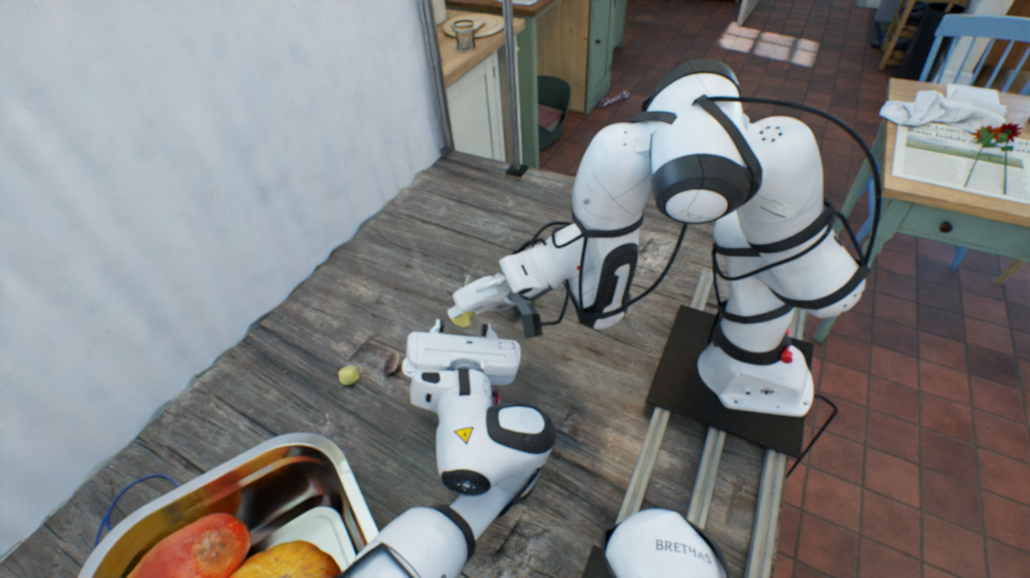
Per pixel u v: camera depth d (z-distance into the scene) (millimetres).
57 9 778
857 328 2064
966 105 1776
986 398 1814
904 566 1455
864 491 1608
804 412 991
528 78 2588
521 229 1506
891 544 1497
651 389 1055
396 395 1119
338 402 1114
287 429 1073
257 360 1208
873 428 1756
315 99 1266
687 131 581
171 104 955
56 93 799
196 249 1096
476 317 1269
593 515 918
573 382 1120
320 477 911
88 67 834
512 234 1492
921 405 1808
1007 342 1978
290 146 1243
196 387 1162
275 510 917
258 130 1146
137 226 969
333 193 1398
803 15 4571
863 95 3454
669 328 1213
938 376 1888
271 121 1164
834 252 737
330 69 1278
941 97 1796
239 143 1106
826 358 1969
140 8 869
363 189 1523
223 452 1043
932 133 1679
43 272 858
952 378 1879
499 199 1618
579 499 939
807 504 1589
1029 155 1563
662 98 641
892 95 1888
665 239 1441
